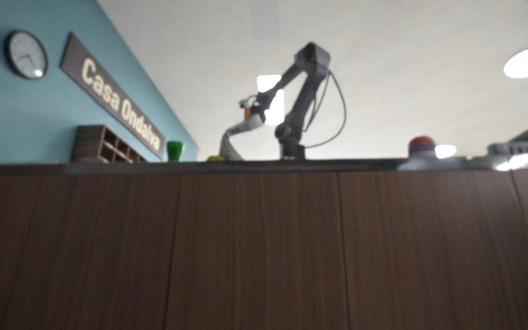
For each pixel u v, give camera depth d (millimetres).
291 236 754
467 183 752
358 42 3067
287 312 696
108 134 2518
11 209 864
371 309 679
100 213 830
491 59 3252
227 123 4819
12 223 849
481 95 3903
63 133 2230
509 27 2828
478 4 2597
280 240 754
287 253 741
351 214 757
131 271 767
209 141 5499
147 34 3023
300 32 2960
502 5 2600
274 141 5437
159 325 715
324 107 4290
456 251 701
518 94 3861
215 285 733
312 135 5166
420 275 692
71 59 2296
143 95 3528
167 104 4257
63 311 750
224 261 751
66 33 2271
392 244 722
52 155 2119
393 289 689
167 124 4248
